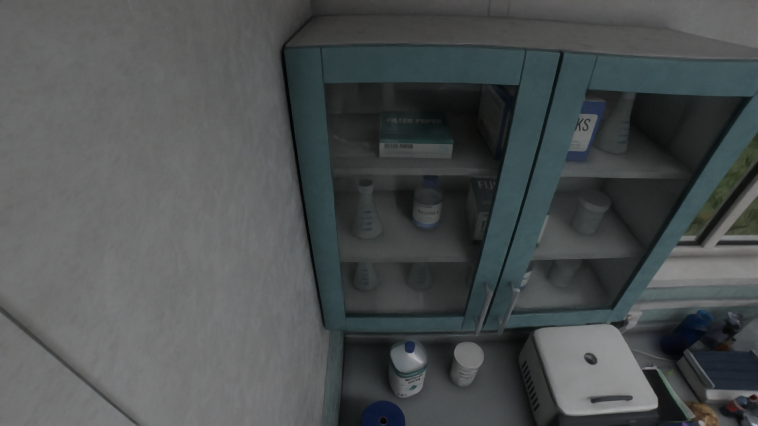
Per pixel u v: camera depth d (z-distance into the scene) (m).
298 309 0.634
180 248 0.244
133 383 0.183
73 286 0.146
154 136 0.211
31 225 0.125
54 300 0.135
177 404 0.227
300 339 0.643
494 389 1.327
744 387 1.163
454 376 1.325
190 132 0.257
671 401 1.231
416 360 1.236
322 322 0.910
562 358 1.168
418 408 1.281
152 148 0.209
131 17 0.180
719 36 0.736
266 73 0.441
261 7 0.406
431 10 0.735
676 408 1.208
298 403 0.605
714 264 1.336
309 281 0.744
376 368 1.418
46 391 0.130
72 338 0.144
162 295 0.219
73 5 0.142
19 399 0.119
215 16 0.286
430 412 1.267
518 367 1.395
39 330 0.128
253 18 0.381
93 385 0.154
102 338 0.162
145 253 0.202
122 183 0.181
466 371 1.259
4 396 0.114
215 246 0.304
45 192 0.132
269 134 0.464
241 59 0.354
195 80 0.260
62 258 0.140
